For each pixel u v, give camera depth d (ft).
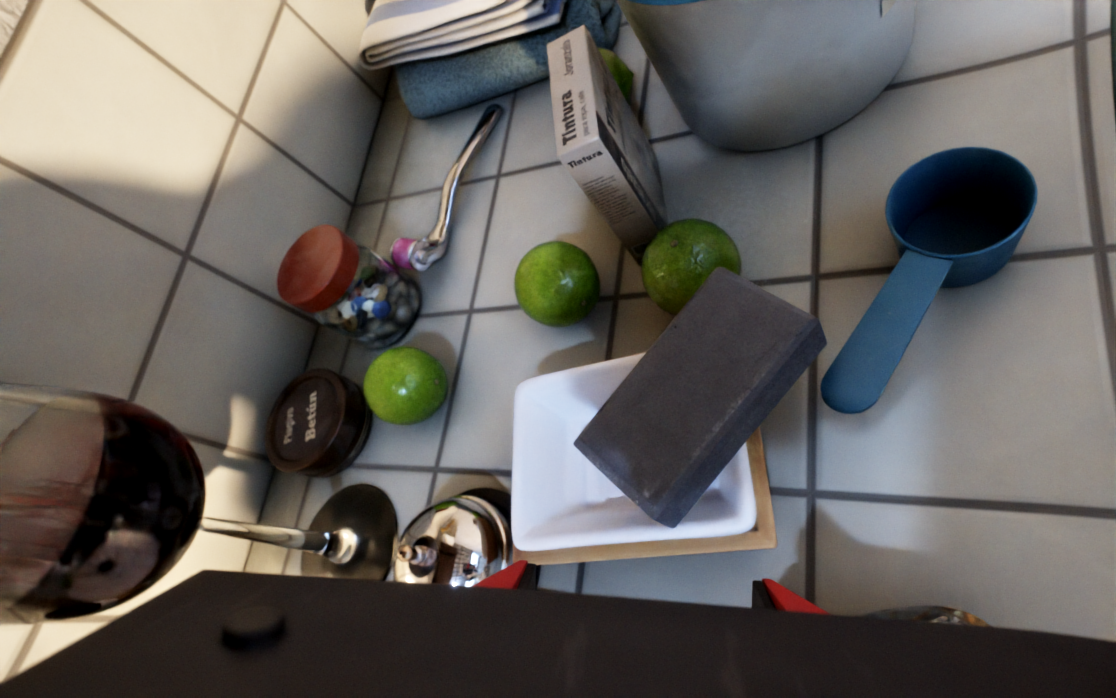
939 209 1.004
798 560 0.925
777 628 0.234
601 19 1.484
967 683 0.201
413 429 1.372
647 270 1.049
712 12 0.919
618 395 0.884
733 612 0.246
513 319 1.350
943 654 0.219
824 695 0.191
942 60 1.099
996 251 0.852
